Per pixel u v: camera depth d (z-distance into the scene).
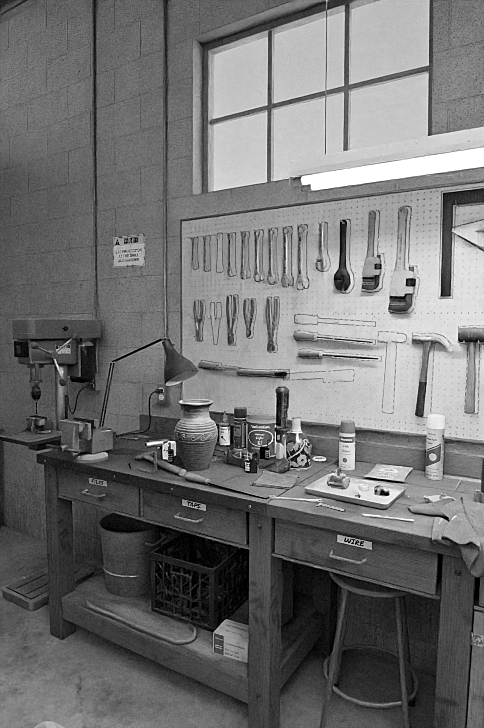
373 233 2.088
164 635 2.022
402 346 2.088
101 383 3.076
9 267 3.493
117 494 2.083
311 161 1.697
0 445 3.681
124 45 2.816
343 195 2.205
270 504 1.664
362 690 2.030
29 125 3.291
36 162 3.275
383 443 2.181
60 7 3.076
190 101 2.601
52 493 2.308
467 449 2.002
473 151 1.428
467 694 1.399
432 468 1.935
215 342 2.581
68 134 3.099
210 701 1.968
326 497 1.723
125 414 2.985
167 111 2.684
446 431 2.016
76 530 3.290
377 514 1.570
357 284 2.172
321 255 2.214
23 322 2.588
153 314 2.822
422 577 1.445
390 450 2.122
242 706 1.942
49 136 3.193
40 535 3.498
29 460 3.510
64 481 2.257
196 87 2.614
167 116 2.686
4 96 3.417
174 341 2.755
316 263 2.230
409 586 1.467
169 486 1.885
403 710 1.669
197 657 1.918
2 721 1.842
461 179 1.950
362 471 2.048
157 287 2.794
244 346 2.491
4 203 3.481
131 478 1.986
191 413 2.020
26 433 2.743
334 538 1.583
